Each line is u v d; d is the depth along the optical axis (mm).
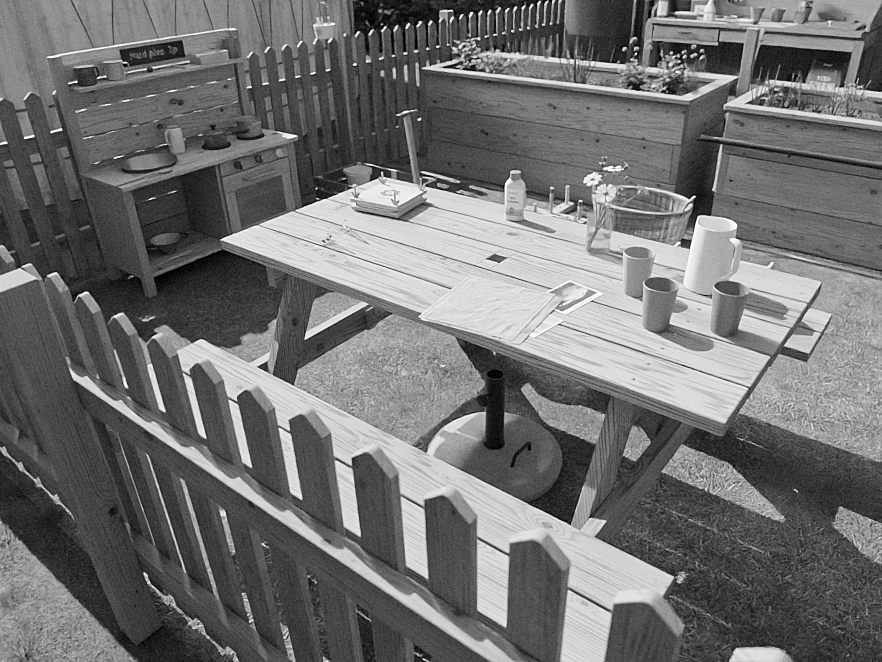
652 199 3826
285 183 3778
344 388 2632
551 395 2561
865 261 3424
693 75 3989
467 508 803
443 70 4516
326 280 1821
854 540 1923
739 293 1512
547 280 1773
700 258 1651
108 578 1568
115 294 3367
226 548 1355
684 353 1460
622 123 3921
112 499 1513
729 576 1831
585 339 1518
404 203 2180
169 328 3062
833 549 1898
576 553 1359
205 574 1505
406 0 9508
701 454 2257
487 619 1245
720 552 1898
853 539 1926
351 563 953
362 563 952
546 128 4237
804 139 3370
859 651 1626
